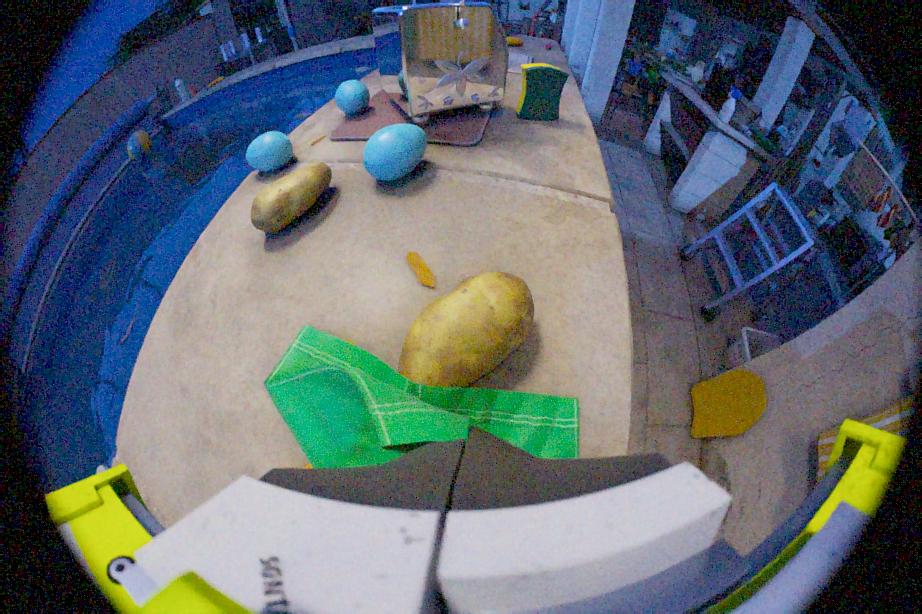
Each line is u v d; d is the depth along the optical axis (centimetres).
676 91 142.5
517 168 29.6
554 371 18.2
